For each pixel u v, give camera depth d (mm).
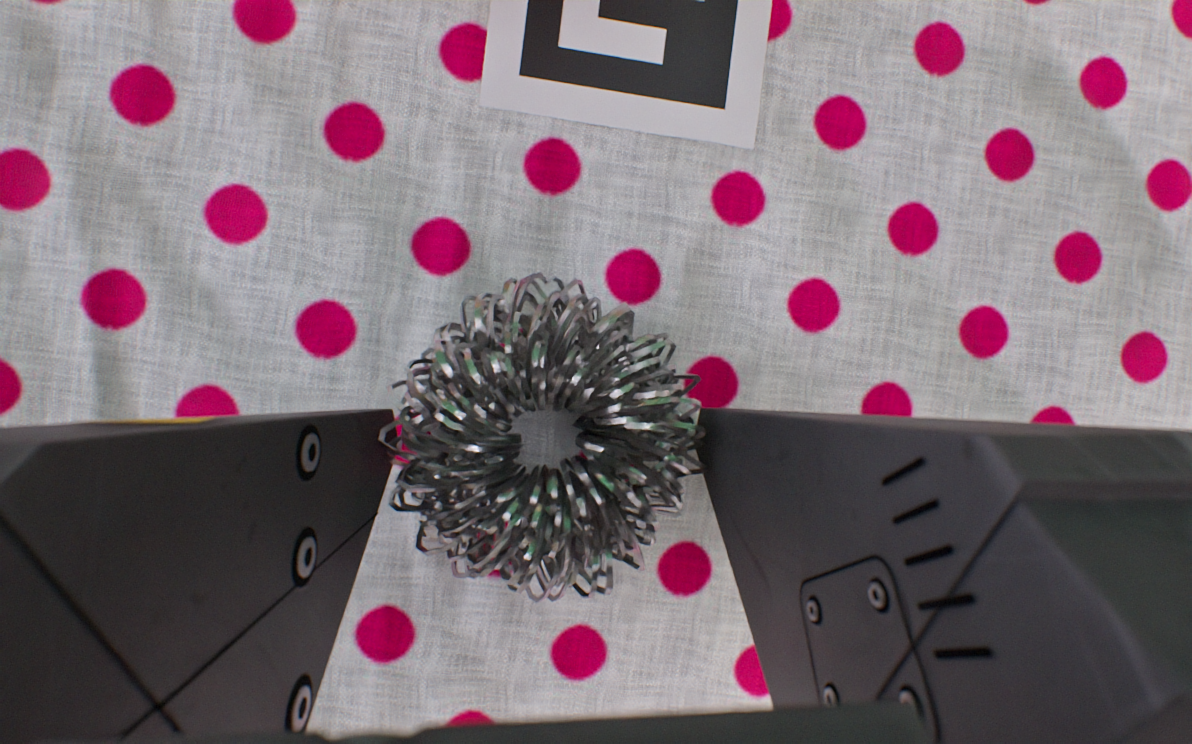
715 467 122
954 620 50
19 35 128
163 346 132
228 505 63
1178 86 155
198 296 133
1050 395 153
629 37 141
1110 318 154
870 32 147
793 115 145
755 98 144
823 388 147
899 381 149
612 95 141
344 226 136
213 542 60
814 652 76
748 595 101
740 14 143
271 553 73
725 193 144
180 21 131
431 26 137
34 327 130
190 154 132
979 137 150
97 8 130
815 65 146
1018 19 150
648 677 144
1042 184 152
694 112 143
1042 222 152
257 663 69
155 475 51
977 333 151
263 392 134
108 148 131
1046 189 152
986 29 150
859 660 65
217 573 61
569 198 140
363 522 109
